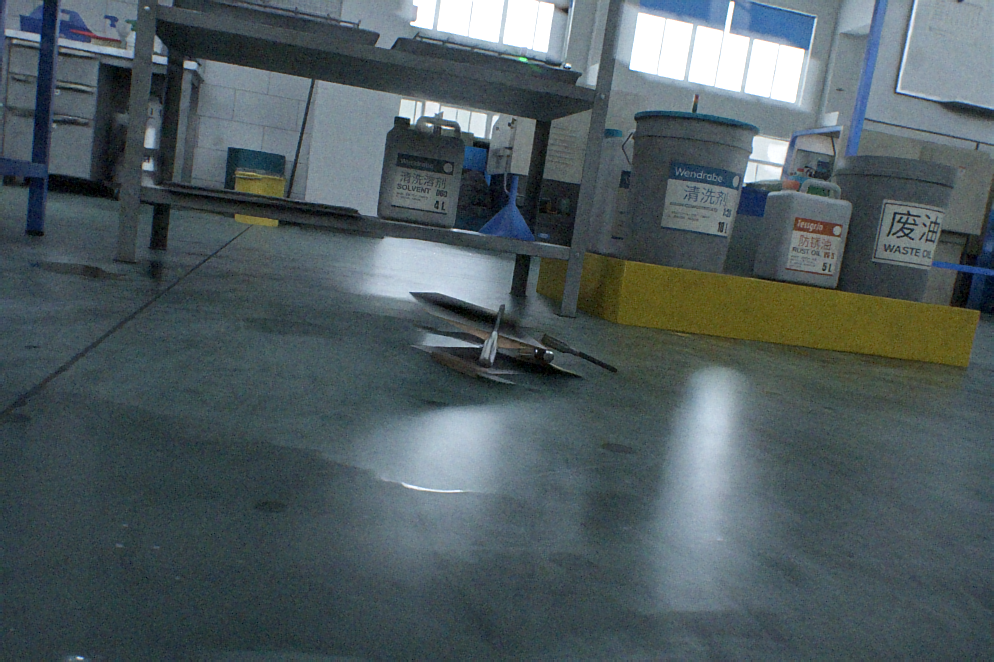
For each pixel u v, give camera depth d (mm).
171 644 353
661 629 434
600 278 2172
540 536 541
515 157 6982
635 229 2197
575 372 1217
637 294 2041
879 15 3942
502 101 2150
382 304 1714
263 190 4642
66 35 5008
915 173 2220
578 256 1999
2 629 345
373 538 498
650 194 2153
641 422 939
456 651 382
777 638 444
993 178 9028
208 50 2031
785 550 584
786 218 2222
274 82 5614
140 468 557
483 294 2316
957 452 1039
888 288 2279
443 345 1287
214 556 442
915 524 696
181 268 1830
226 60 2151
